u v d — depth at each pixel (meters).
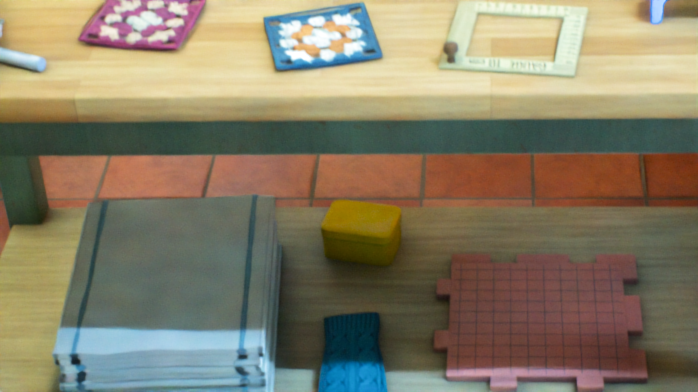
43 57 1.911
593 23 1.900
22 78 1.875
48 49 1.925
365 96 1.807
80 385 2.302
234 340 2.272
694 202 3.026
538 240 2.599
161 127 1.924
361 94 1.807
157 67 1.878
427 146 1.910
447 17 1.931
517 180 3.112
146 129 1.927
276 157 3.222
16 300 2.553
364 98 1.808
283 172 3.179
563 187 3.085
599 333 2.393
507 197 3.073
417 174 3.147
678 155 3.148
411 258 2.581
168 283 2.374
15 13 2.000
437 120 1.889
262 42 1.909
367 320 2.426
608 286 2.478
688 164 3.122
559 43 1.860
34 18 1.987
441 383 2.344
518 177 3.120
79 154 1.955
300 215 2.690
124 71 1.875
